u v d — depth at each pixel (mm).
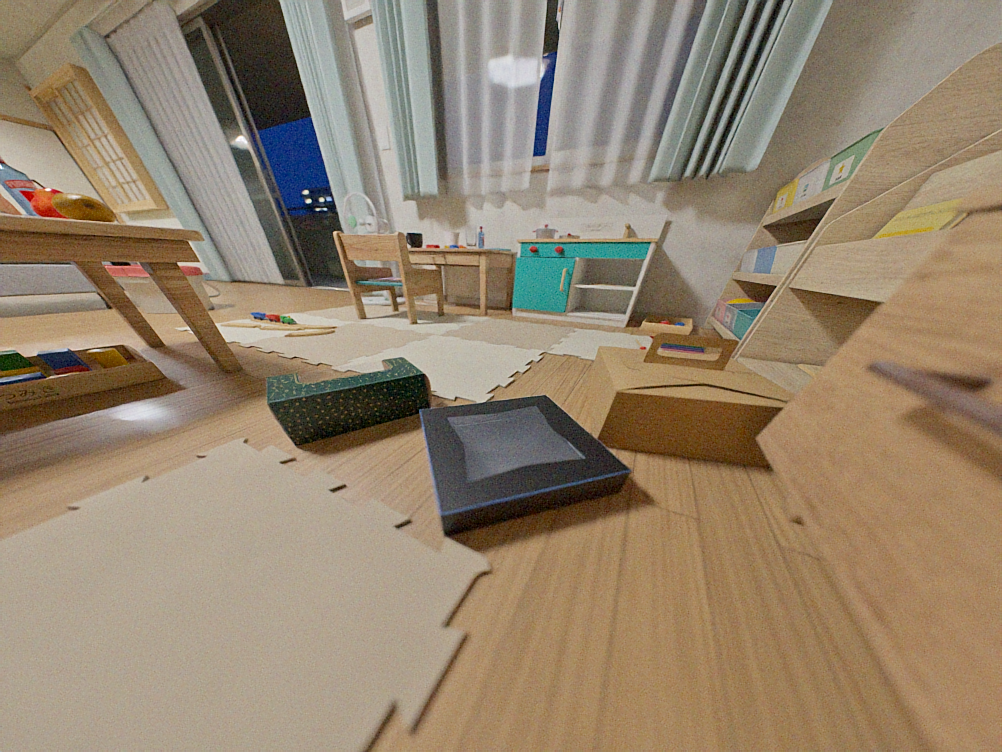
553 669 204
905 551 163
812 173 780
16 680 187
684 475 398
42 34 2248
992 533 133
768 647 219
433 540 295
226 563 261
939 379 161
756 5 804
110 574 249
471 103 1279
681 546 296
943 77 819
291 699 182
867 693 197
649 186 1224
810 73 907
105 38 1931
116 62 1962
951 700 126
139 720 172
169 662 197
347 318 1331
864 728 181
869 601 171
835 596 255
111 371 585
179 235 509
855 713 188
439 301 1404
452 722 179
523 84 1162
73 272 1262
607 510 337
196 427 475
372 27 1324
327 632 215
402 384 477
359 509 321
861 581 179
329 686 188
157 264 531
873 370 177
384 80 1308
